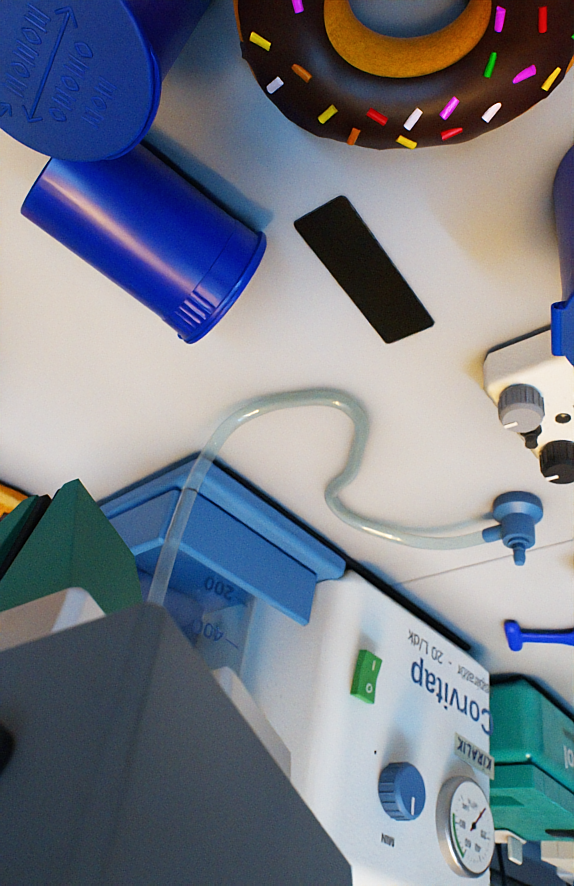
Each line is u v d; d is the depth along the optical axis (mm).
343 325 325
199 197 261
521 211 266
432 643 500
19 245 322
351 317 321
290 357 348
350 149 258
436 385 345
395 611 481
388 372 344
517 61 192
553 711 581
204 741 60
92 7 160
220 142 265
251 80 245
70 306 347
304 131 256
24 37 167
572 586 468
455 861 426
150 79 170
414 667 474
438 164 257
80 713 53
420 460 393
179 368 368
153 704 54
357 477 415
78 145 187
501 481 394
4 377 400
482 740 505
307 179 271
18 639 79
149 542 400
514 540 388
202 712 61
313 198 277
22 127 186
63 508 118
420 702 467
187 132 264
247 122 257
